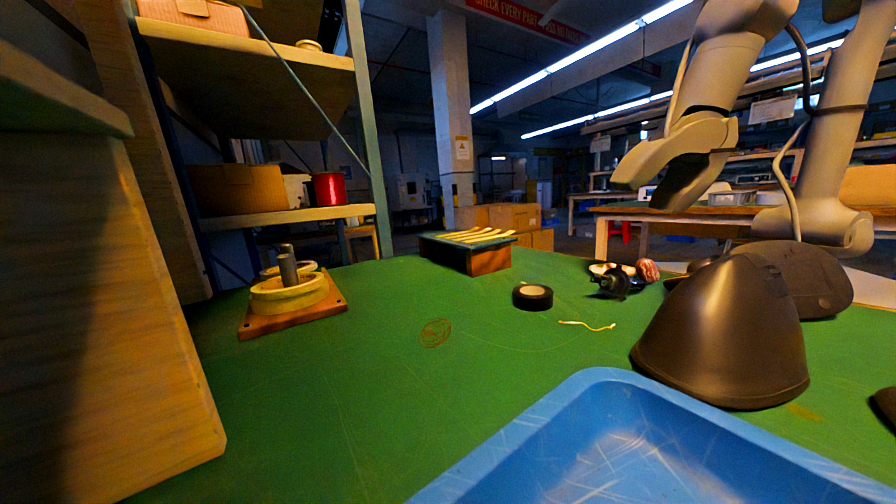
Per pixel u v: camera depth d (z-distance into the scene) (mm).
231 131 1049
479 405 195
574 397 159
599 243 1776
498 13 3298
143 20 458
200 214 583
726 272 208
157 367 148
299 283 403
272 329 334
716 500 125
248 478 155
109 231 131
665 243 3588
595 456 150
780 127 5806
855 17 4540
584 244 3913
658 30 2838
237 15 576
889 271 2120
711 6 323
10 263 117
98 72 378
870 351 218
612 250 3447
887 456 140
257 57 554
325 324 347
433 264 605
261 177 636
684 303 209
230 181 602
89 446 138
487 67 5285
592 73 3498
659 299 341
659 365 203
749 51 306
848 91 376
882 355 213
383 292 449
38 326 123
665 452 147
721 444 132
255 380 244
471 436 171
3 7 278
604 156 9461
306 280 440
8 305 118
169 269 448
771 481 118
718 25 314
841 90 380
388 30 3877
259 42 544
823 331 249
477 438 169
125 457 146
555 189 10558
